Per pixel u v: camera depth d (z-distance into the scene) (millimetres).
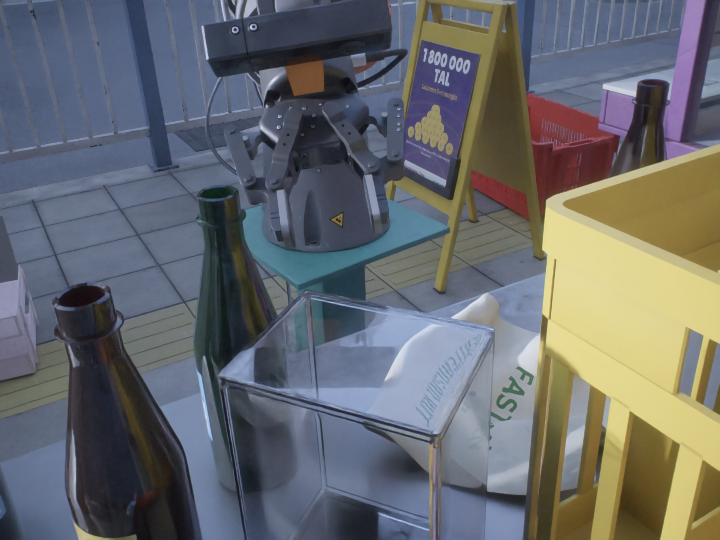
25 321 1935
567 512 477
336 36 468
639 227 396
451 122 2134
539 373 394
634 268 309
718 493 428
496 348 637
